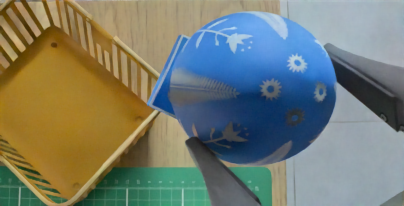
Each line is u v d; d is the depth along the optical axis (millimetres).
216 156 235
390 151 1534
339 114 1558
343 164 1526
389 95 229
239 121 225
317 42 236
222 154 246
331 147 1537
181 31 678
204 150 238
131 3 686
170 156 644
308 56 223
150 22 681
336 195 1507
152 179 635
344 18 1623
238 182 224
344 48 1602
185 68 246
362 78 240
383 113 241
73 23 680
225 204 217
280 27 231
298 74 218
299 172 1521
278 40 225
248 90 220
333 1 1635
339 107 1562
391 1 1637
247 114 222
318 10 1628
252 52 223
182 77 247
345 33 1613
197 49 243
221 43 233
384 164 1526
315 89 220
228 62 226
